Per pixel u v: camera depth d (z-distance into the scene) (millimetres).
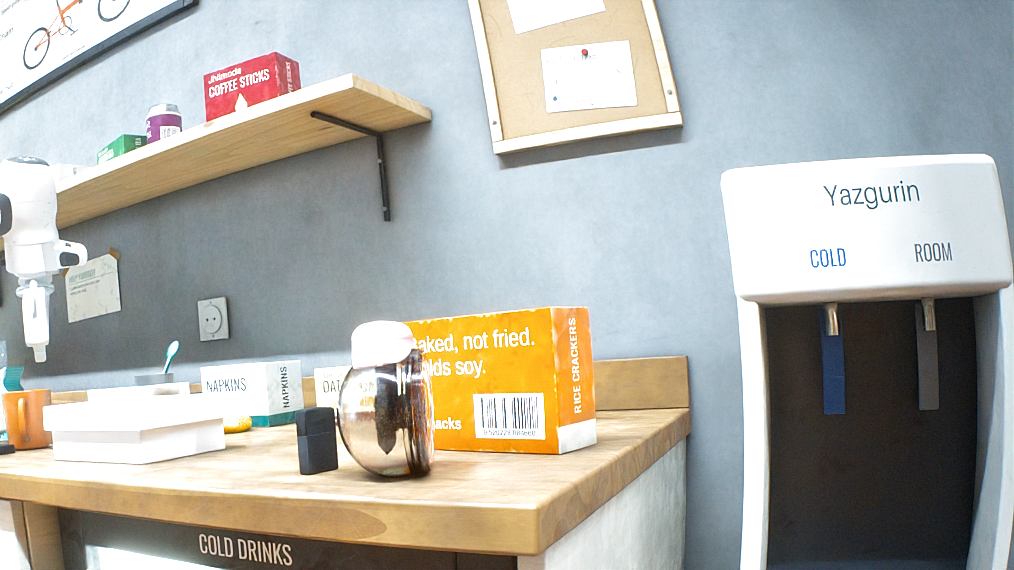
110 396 1113
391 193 1202
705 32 836
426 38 1127
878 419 562
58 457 930
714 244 879
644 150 928
